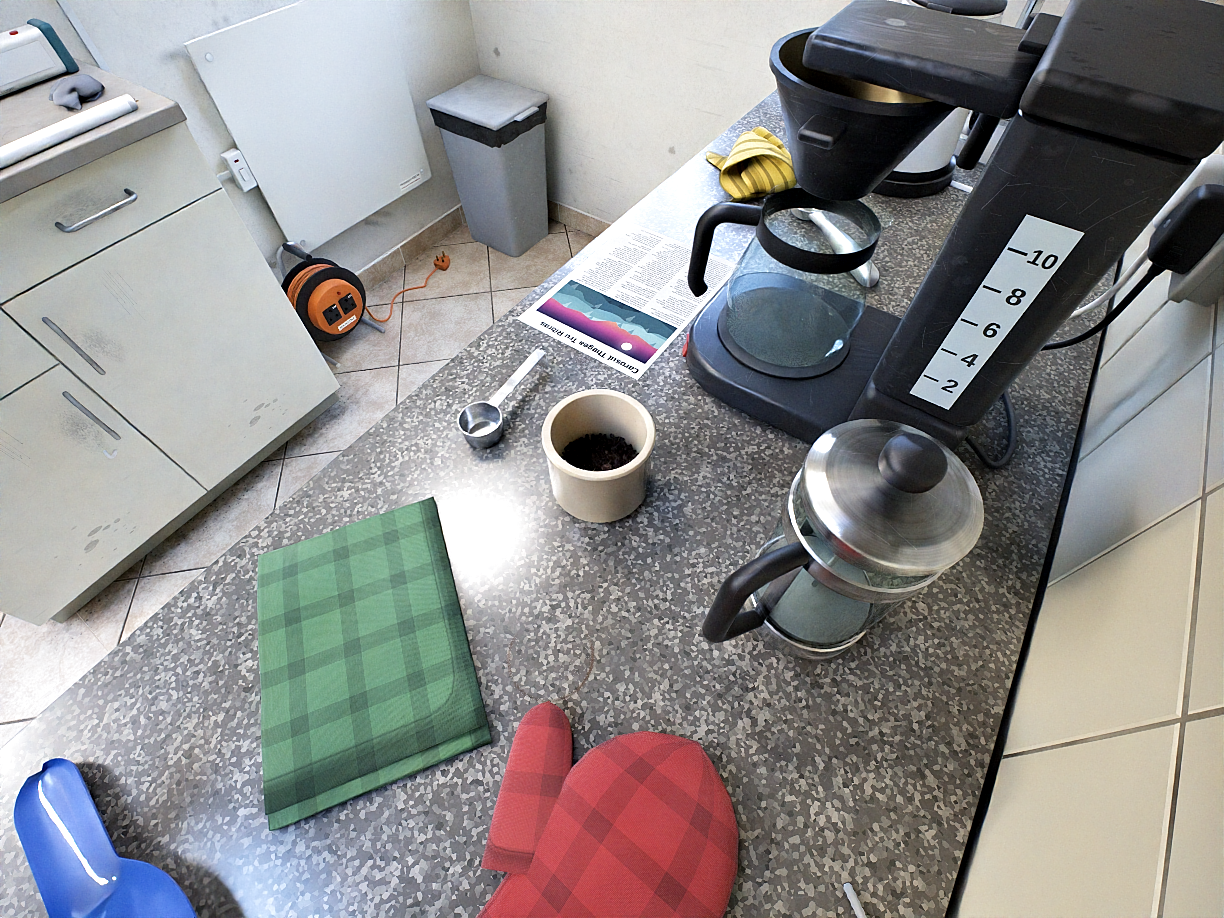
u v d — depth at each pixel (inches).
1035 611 18.08
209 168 43.03
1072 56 10.39
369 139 68.84
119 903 12.88
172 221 42.66
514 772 14.16
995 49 12.73
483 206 80.17
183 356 48.27
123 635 52.11
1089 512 17.59
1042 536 18.82
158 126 38.43
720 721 15.59
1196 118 9.28
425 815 14.31
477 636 16.99
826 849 13.84
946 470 10.58
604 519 18.76
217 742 15.28
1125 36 11.07
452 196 86.00
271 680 15.92
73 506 46.35
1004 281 12.92
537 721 14.81
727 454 20.84
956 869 13.56
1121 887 9.28
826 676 16.26
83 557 49.03
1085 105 9.99
